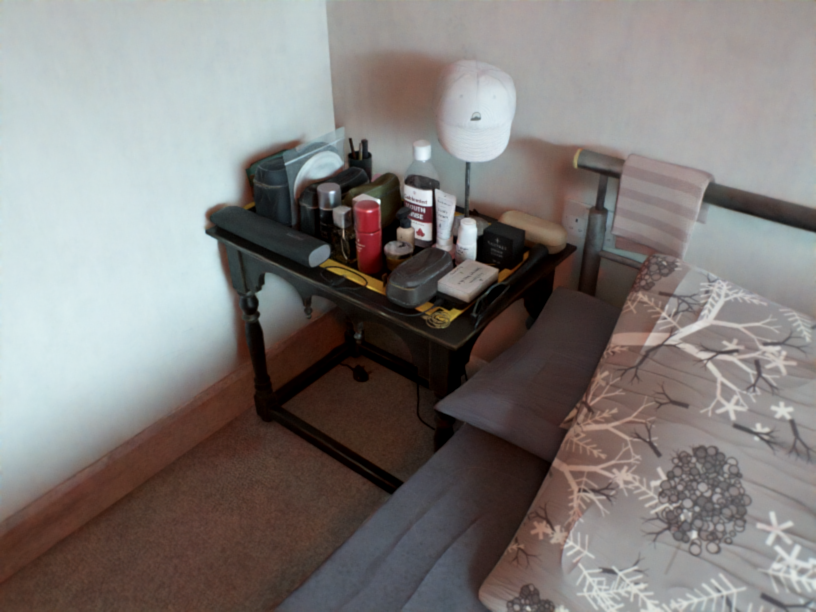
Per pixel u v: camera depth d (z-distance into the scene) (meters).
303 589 1.005
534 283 1.491
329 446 1.865
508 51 1.530
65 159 1.411
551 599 0.927
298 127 1.872
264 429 2.011
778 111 1.248
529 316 1.714
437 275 1.427
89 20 1.353
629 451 0.988
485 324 1.375
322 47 1.839
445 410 1.246
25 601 1.581
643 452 0.975
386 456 1.920
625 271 1.595
